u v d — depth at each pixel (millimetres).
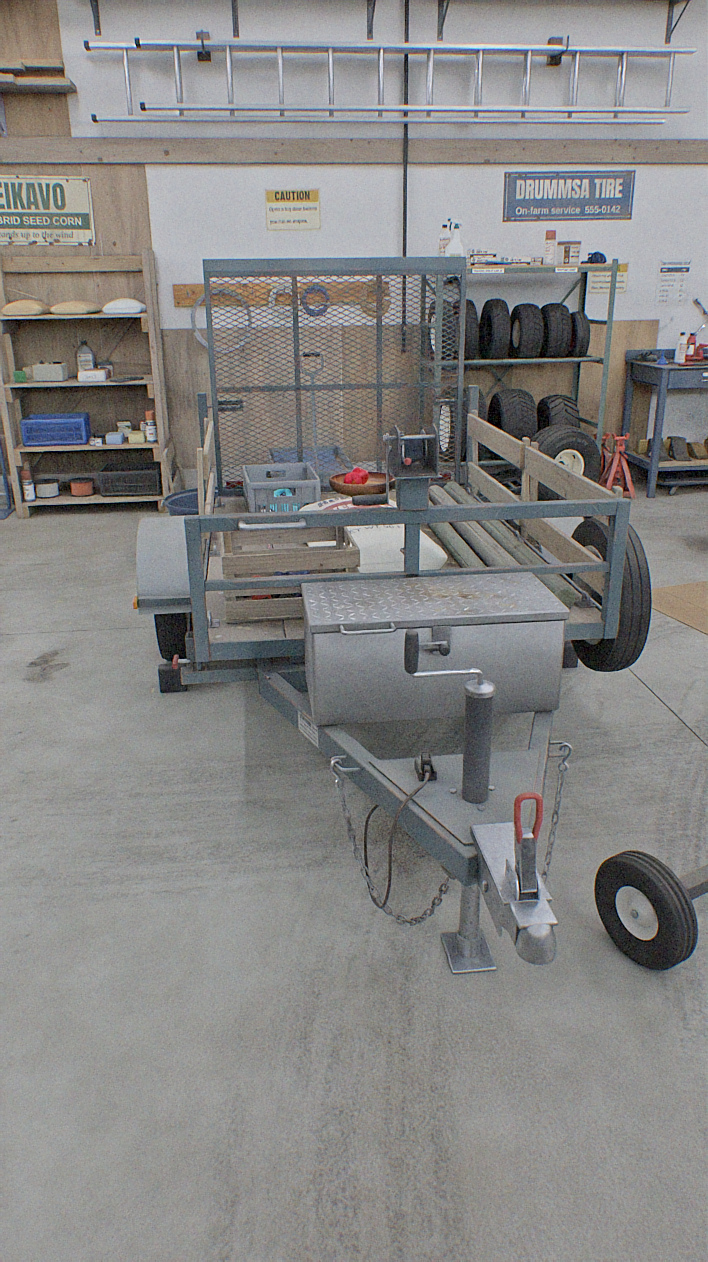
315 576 2439
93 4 5249
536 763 1992
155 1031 1816
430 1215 1452
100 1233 1431
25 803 2622
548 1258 1386
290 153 5624
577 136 5816
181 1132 1599
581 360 5892
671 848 2375
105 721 3106
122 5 5271
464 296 3982
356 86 5565
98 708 3202
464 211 5902
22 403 5962
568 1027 1812
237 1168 1533
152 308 5456
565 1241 1410
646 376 6098
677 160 5906
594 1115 1621
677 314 6311
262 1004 1880
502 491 3600
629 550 2743
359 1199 1479
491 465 6527
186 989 1923
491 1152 1555
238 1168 1533
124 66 5271
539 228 5995
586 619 2609
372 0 5399
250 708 3187
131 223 5688
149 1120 1623
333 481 3875
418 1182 1505
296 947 2040
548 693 2211
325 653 2101
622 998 1883
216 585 2404
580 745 2904
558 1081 1691
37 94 5375
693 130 5885
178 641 3364
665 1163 1532
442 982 1933
